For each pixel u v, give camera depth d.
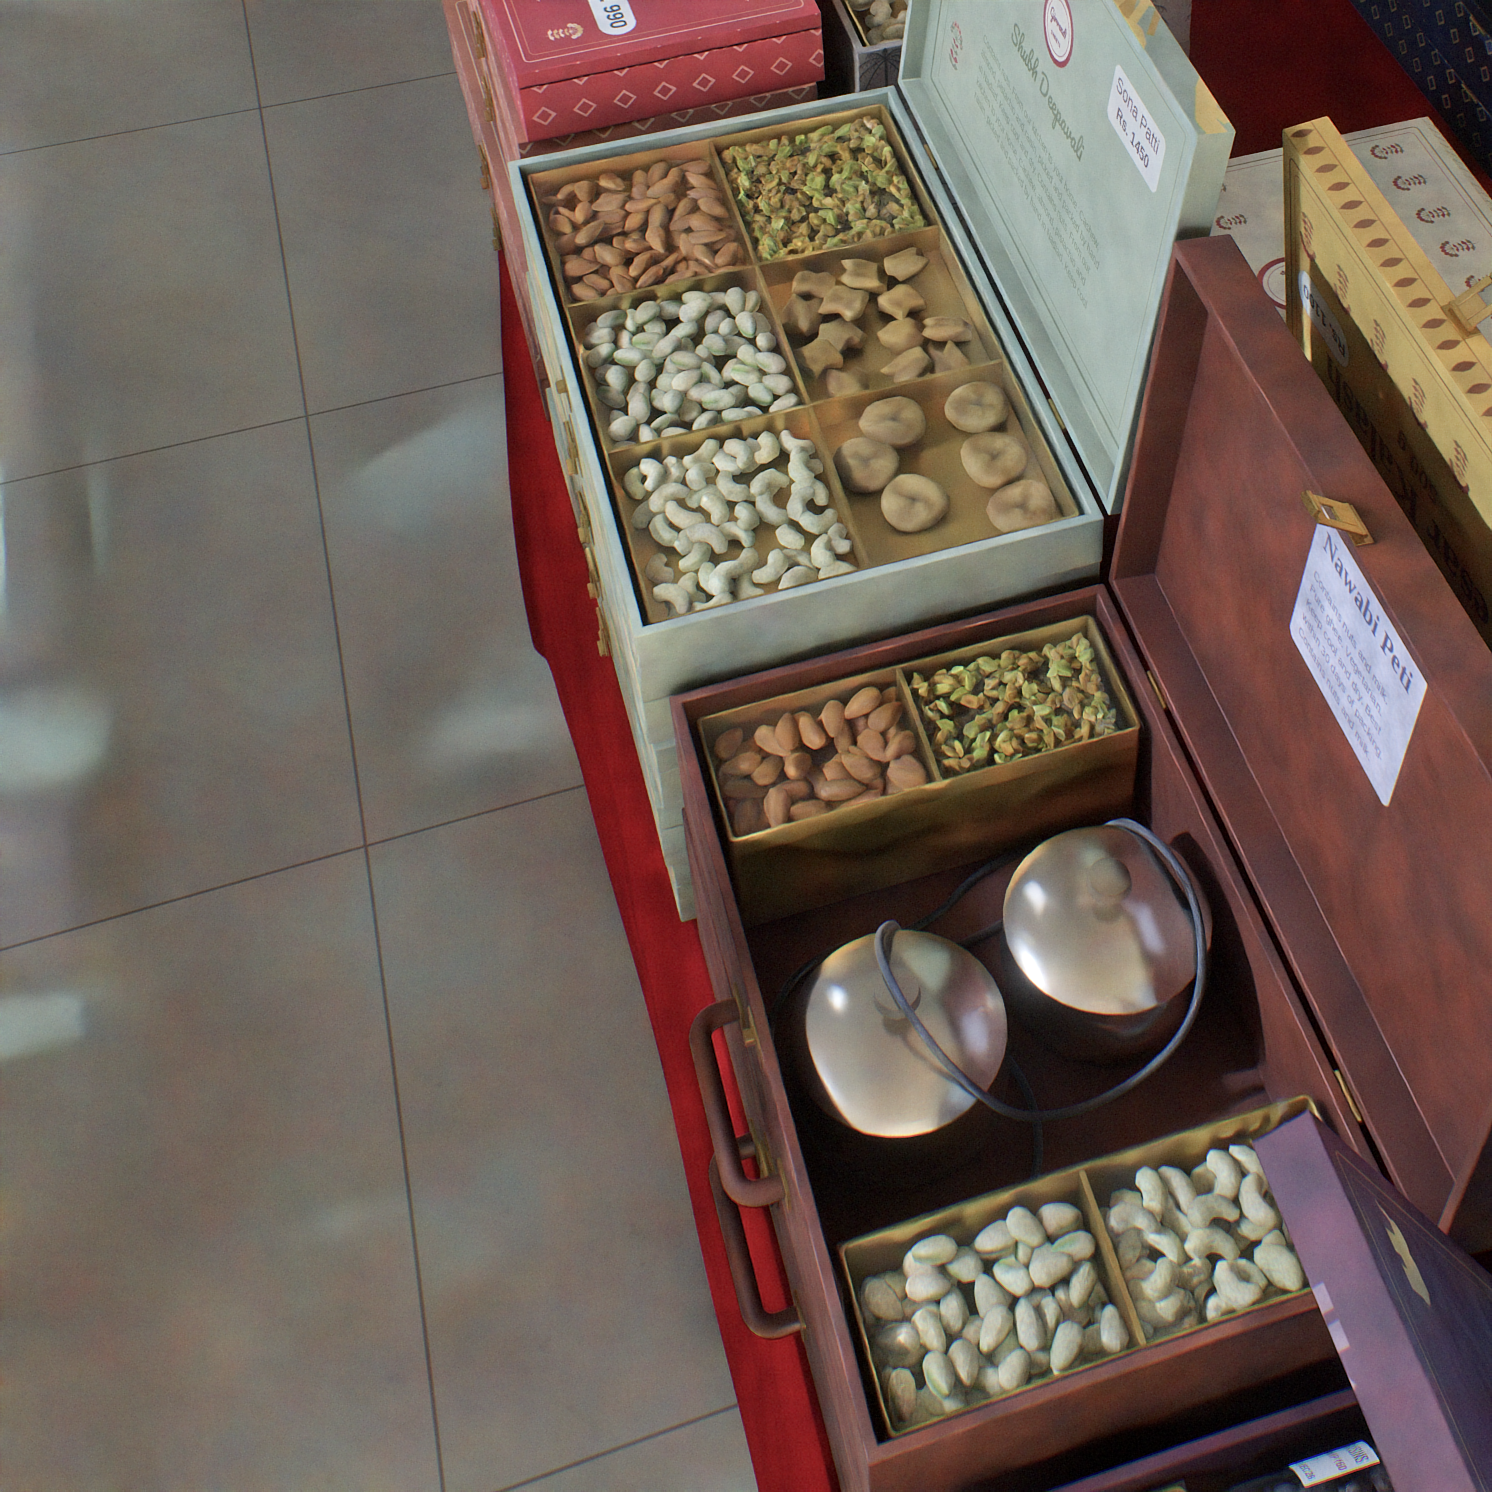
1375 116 1.899
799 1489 1.258
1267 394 1.015
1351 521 0.951
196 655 2.400
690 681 1.207
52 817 2.258
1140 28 1.131
